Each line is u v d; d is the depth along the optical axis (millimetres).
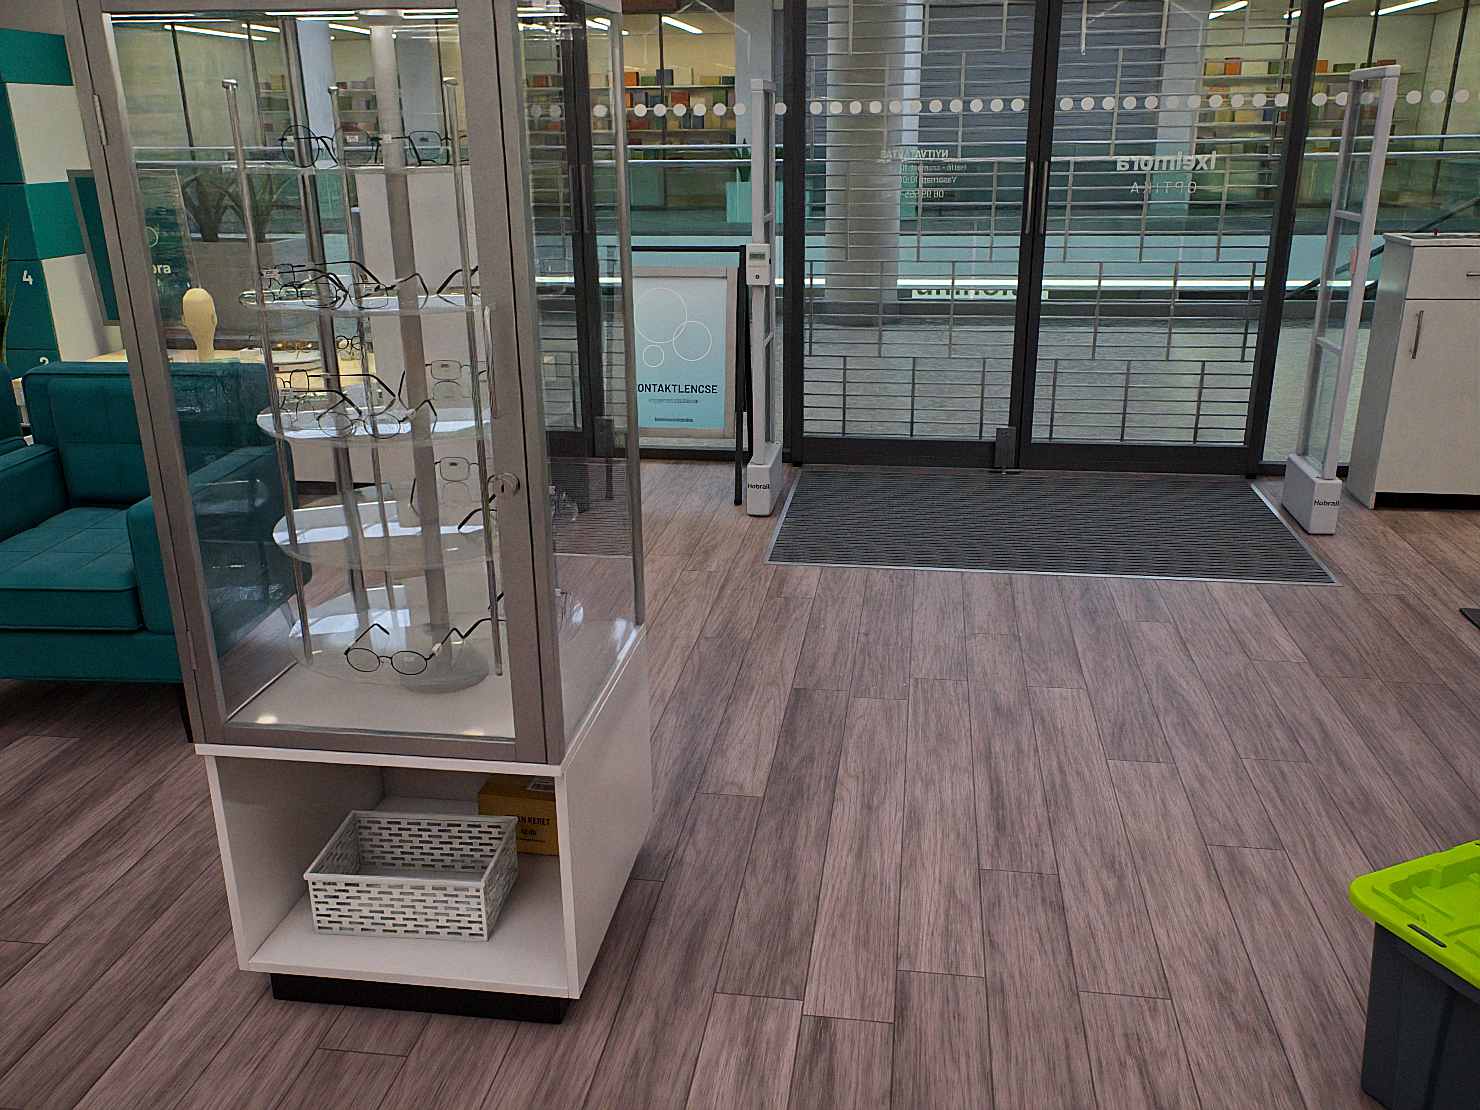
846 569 4121
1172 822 2617
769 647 3511
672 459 5503
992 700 3175
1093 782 2777
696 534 4491
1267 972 2157
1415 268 4389
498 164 1564
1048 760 2874
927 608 3782
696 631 3628
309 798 2257
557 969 2038
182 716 2993
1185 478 5128
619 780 2215
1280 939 2243
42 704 3214
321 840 2310
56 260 5282
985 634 3585
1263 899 2358
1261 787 2751
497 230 1591
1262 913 2316
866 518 4635
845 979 2146
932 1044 1994
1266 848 2522
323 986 2091
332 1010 2087
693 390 4813
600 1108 1872
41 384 3285
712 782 2792
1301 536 4400
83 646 2894
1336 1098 1882
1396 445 4591
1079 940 2243
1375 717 3068
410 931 2133
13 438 3437
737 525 4588
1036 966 2175
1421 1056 1762
